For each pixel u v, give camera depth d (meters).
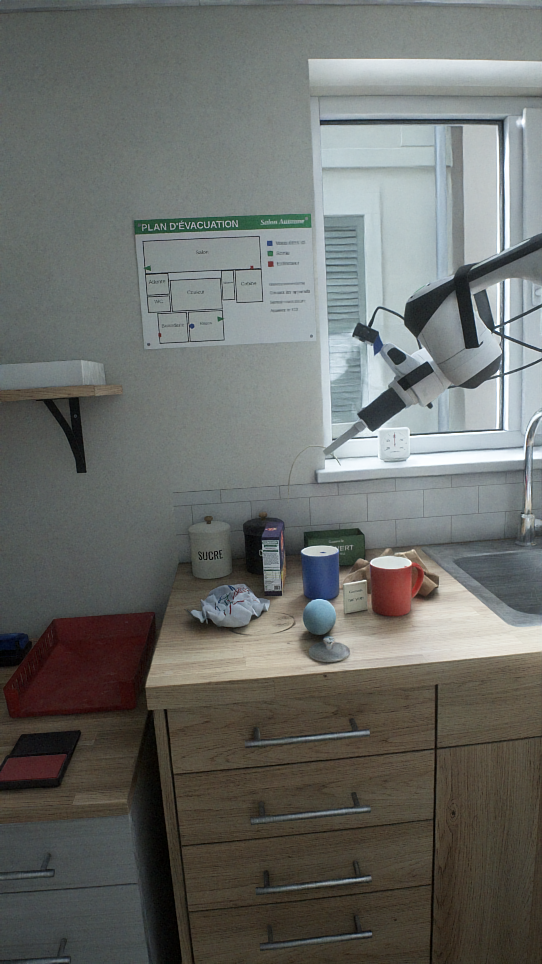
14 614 1.465
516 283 1.588
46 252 1.321
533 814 1.005
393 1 1.264
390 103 1.481
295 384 1.418
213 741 0.931
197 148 1.306
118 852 0.917
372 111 1.481
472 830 1.001
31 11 1.225
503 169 1.559
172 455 1.425
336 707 0.936
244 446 1.435
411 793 0.977
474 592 1.155
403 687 0.895
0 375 1.118
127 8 1.241
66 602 1.470
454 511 1.499
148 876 1.017
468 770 0.977
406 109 1.486
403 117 1.507
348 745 0.951
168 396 1.400
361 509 1.479
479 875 1.020
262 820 0.915
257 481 1.453
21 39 1.236
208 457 1.433
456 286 0.841
